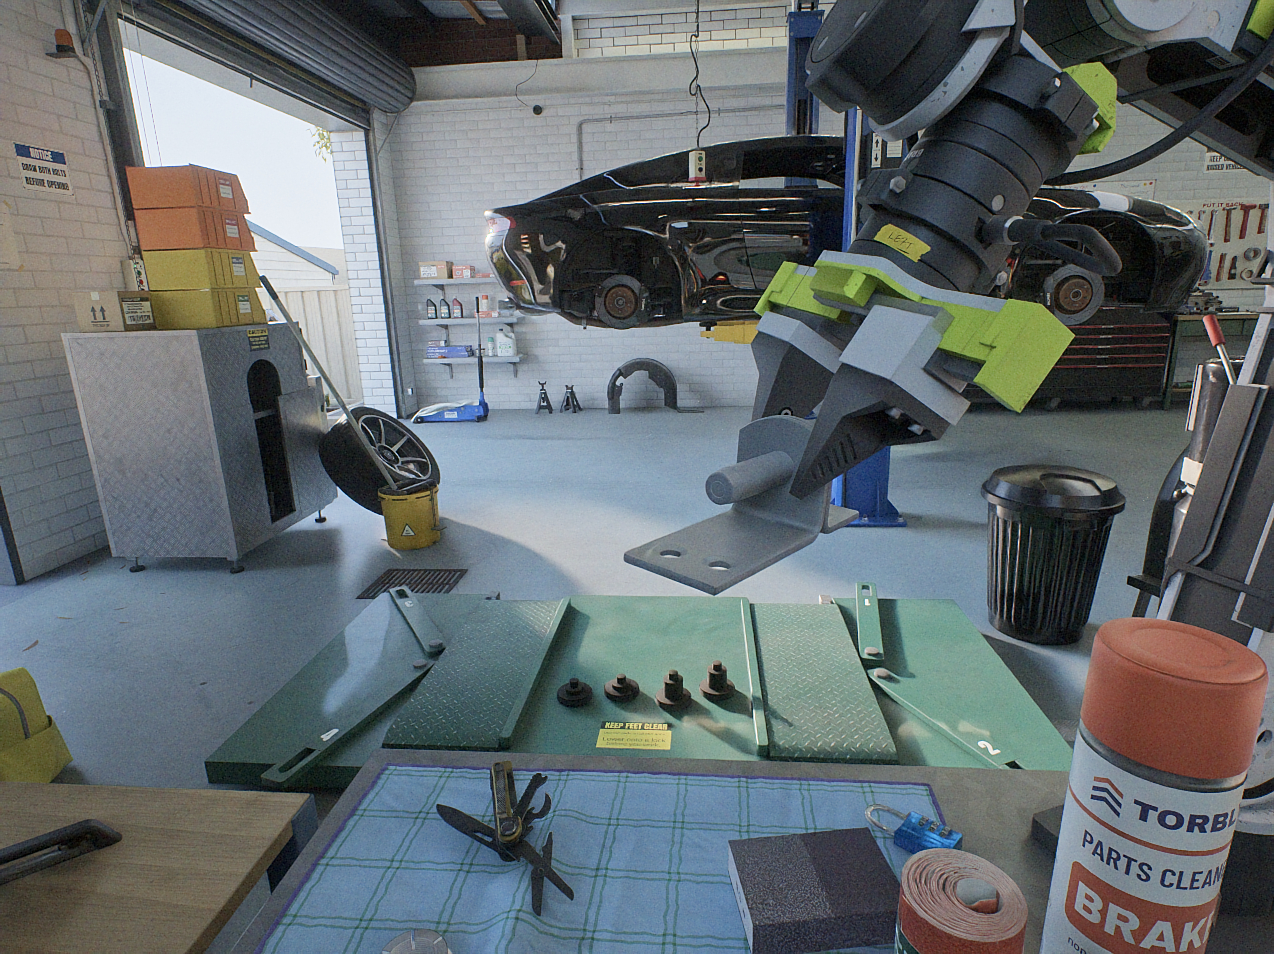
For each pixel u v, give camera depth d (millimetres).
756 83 6991
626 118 7291
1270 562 404
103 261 3978
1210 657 318
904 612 2693
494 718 2051
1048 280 4333
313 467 4156
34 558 3567
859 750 1876
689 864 514
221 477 3379
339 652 2515
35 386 3573
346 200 7192
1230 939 428
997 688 2178
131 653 2764
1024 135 294
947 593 3081
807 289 379
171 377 3274
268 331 3740
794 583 3230
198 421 3318
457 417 7484
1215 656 319
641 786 596
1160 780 315
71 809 649
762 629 2532
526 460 5715
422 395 8270
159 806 650
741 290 4455
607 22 7113
